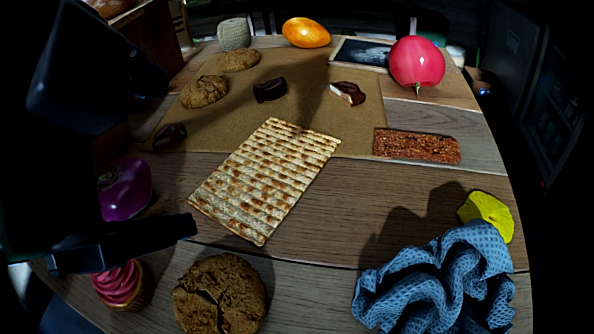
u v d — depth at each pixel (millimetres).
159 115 444
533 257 903
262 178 317
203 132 392
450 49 2060
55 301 341
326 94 427
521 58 1258
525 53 1189
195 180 331
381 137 334
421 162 317
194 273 224
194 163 351
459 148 327
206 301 201
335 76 466
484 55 1895
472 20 1760
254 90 424
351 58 504
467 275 193
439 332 169
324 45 539
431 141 323
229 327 190
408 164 318
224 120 406
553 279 783
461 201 272
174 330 207
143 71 107
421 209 273
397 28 2034
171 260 258
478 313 183
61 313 326
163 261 258
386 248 249
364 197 292
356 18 2114
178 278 225
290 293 230
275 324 211
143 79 112
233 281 214
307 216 283
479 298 185
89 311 212
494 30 1594
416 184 296
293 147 347
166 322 212
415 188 292
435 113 380
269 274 244
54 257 51
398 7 1361
